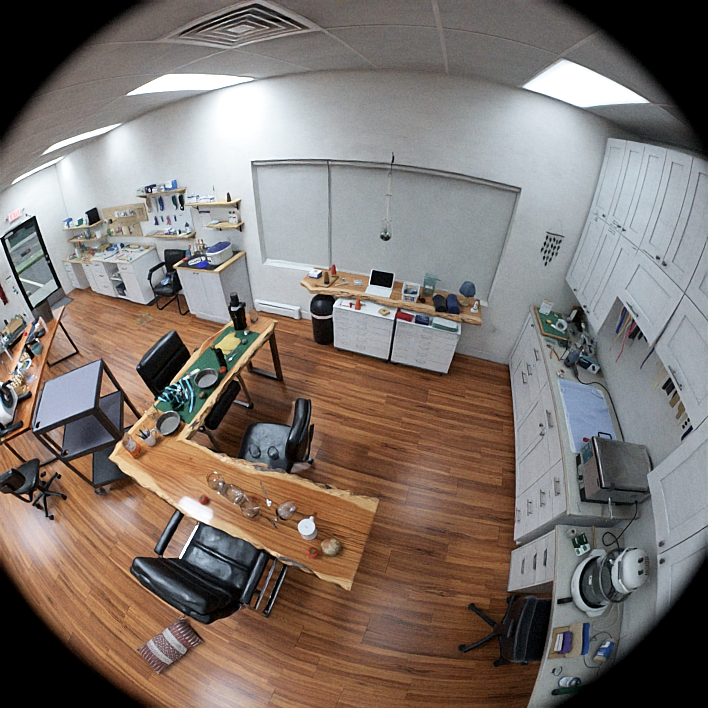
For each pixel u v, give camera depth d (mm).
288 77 2059
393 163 2553
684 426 801
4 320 3165
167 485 1495
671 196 883
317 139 2458
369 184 2715
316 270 3389
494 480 2344
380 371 3349
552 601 1023
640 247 1277
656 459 1162
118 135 2790
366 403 3007
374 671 1222
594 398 1870
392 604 1614
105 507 1902
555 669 663
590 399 1864
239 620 1452
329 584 1726
